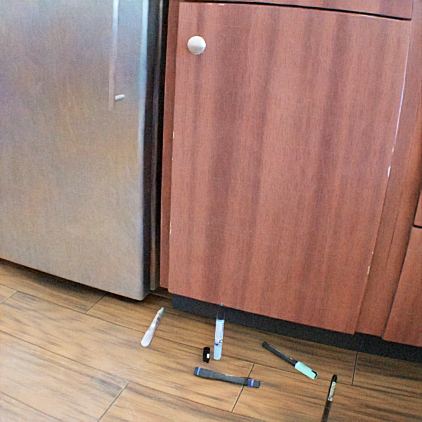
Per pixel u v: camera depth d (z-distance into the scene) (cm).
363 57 68.7
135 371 87.6
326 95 72.8
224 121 80.3
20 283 113.6
